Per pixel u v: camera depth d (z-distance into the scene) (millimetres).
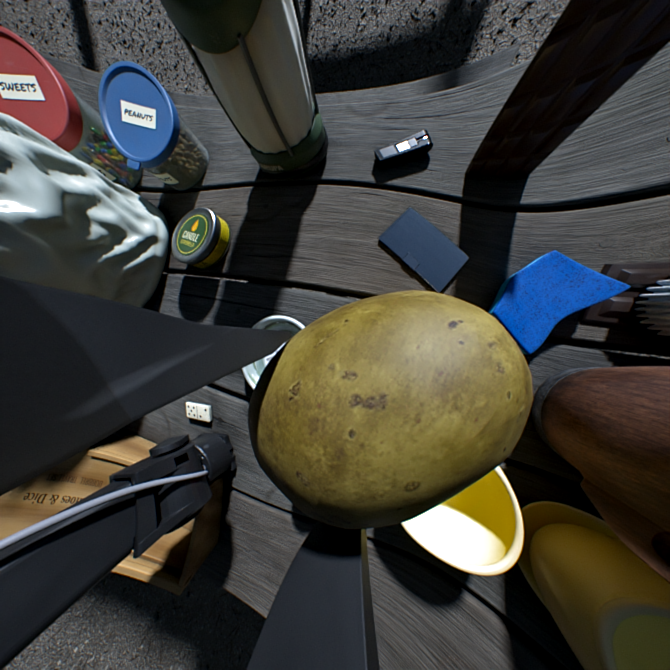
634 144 240
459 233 271
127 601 1263
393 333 53
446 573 266
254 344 56
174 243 310
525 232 252
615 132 244
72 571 161
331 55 1132
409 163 287
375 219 295
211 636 1143
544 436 223
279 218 324
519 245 253
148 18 1387
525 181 255
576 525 221
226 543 326
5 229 222
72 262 252
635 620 226
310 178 318
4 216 220
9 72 346
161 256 343
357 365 52
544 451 239
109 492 177
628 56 188
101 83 318
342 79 1110
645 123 241
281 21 188
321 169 315
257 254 329
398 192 290
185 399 349
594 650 191
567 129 215
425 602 262
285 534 304
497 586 247
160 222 342
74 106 335
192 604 1178
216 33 172
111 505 173
